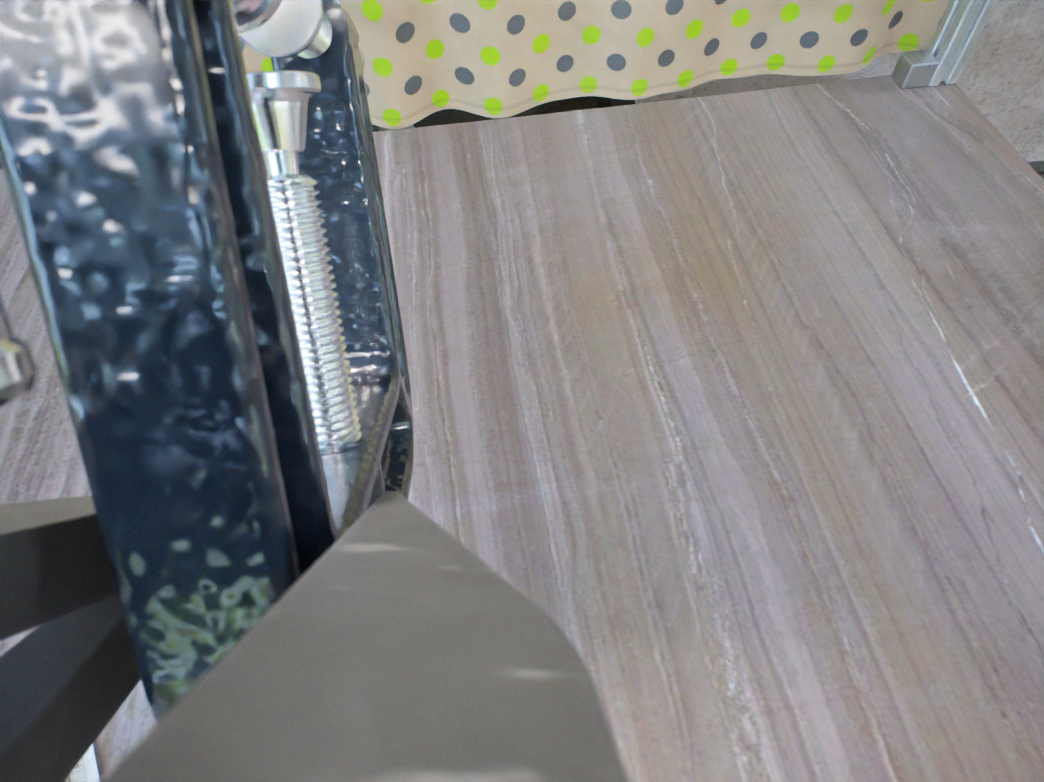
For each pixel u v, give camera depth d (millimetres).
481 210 662
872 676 421
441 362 559
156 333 61
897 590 451
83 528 71
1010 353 560
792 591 451
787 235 640
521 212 660
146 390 62
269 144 107
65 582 70
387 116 725
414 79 708
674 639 434
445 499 490
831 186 678
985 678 421
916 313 585
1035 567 460
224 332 61
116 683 79
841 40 756
